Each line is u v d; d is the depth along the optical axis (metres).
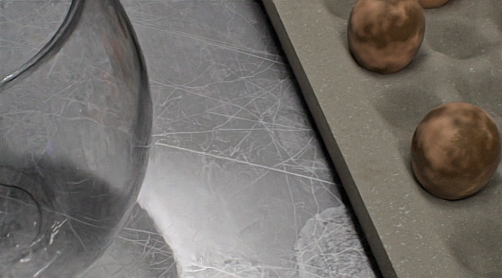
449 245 0.407
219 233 0.437
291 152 0.473
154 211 0.446
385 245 0.400
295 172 0.464
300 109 0.495
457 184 0.408
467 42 0.517
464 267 0.406
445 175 0.406
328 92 0.467
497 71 0.487
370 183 0.425
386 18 0.459
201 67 0.518
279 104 0.498
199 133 0.482
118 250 0.430
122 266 0.423
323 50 0.489
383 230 0.406
